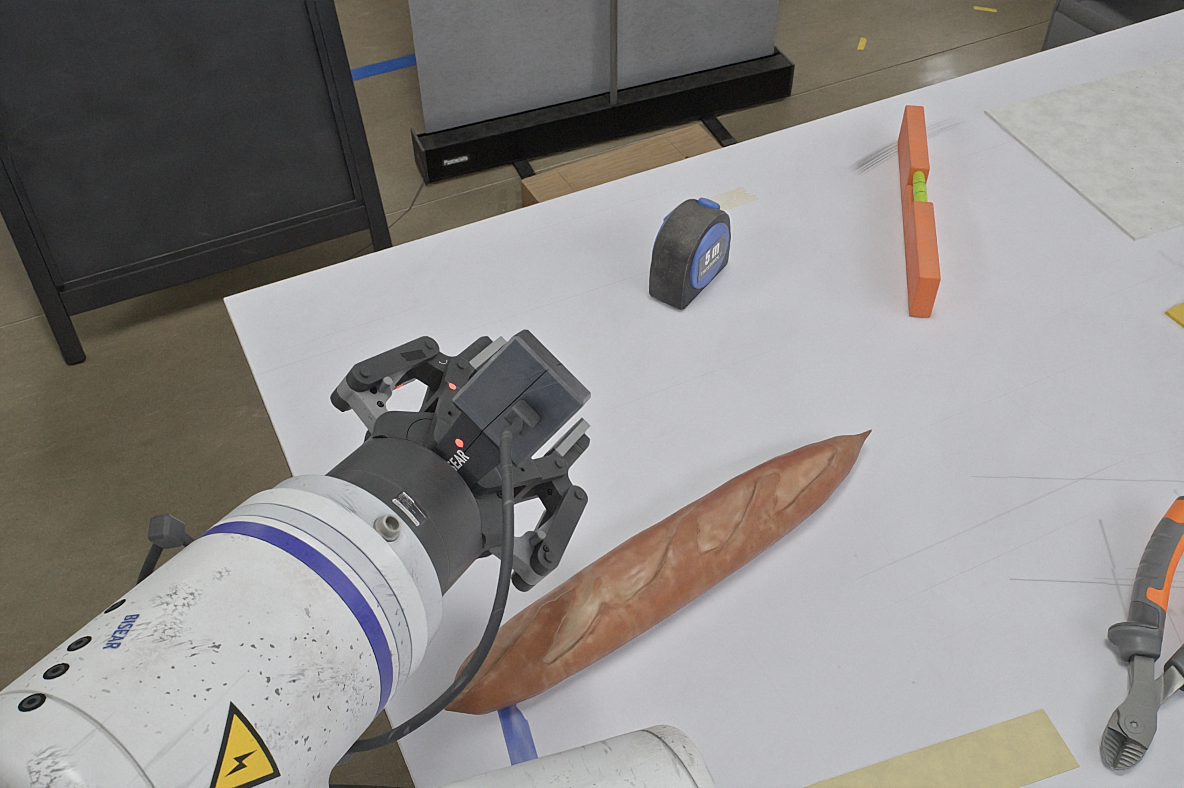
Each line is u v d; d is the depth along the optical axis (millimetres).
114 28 1914
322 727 408
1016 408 819
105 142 1987
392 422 544
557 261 933
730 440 801
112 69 1940
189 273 2136
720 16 2543
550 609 669
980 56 2834
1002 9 2990
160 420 2033
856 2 3021
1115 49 1148
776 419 814
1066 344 863
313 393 835
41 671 375
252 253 2169
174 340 2171
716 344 866
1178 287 906
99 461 1969
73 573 1813
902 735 650
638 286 912
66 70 1912
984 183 1000
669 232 863
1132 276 915
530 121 2492
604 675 677
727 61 2634
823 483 743
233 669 385
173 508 1899
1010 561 730
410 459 506
